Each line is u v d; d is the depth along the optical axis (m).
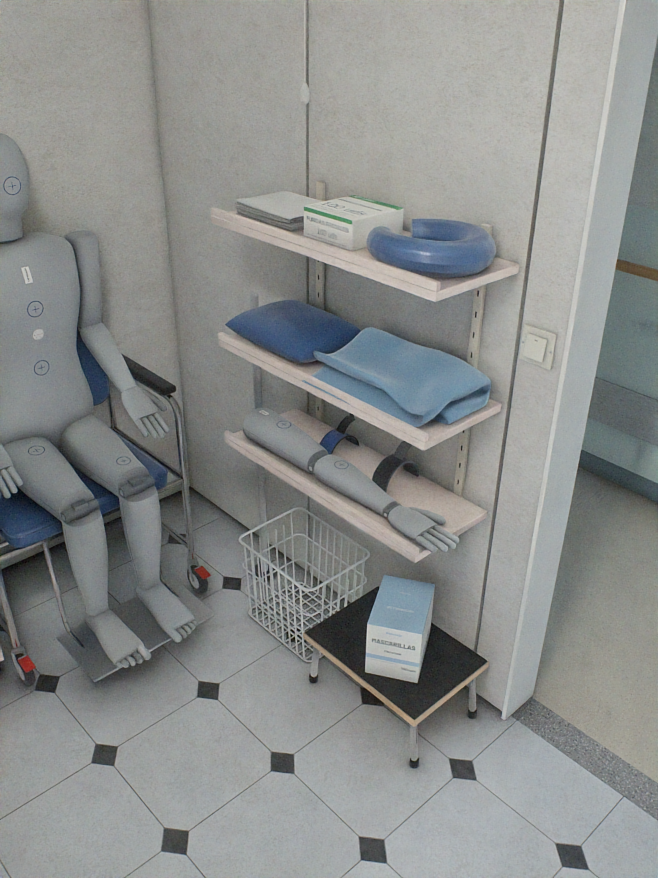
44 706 2.247
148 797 2.003
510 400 1.858
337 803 1.998
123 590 2.678
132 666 2.385
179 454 2.426
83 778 2.047
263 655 2.433
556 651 2.462
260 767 2.086
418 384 1.815
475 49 1.604
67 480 2.147
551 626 2.557
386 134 1.849
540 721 2.228
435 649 2.189
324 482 2.059
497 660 2.178
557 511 1.939
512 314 1.758
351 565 2.544
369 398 1.837
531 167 1.601
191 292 2.704
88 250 2.269
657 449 3.098
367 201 1.839
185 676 2.354
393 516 1.922
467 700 2.291
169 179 2.575
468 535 2.098
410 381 1.830
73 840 1.897
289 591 2.687
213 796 2.009
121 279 2.637
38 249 2.109
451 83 1.673
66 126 2.322
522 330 1.753
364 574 2.507
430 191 1.811
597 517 3.078
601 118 1.453
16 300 2.079
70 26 2.222
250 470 2.808
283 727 2.200
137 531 2.238
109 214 2.521
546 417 1.783
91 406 2.406
